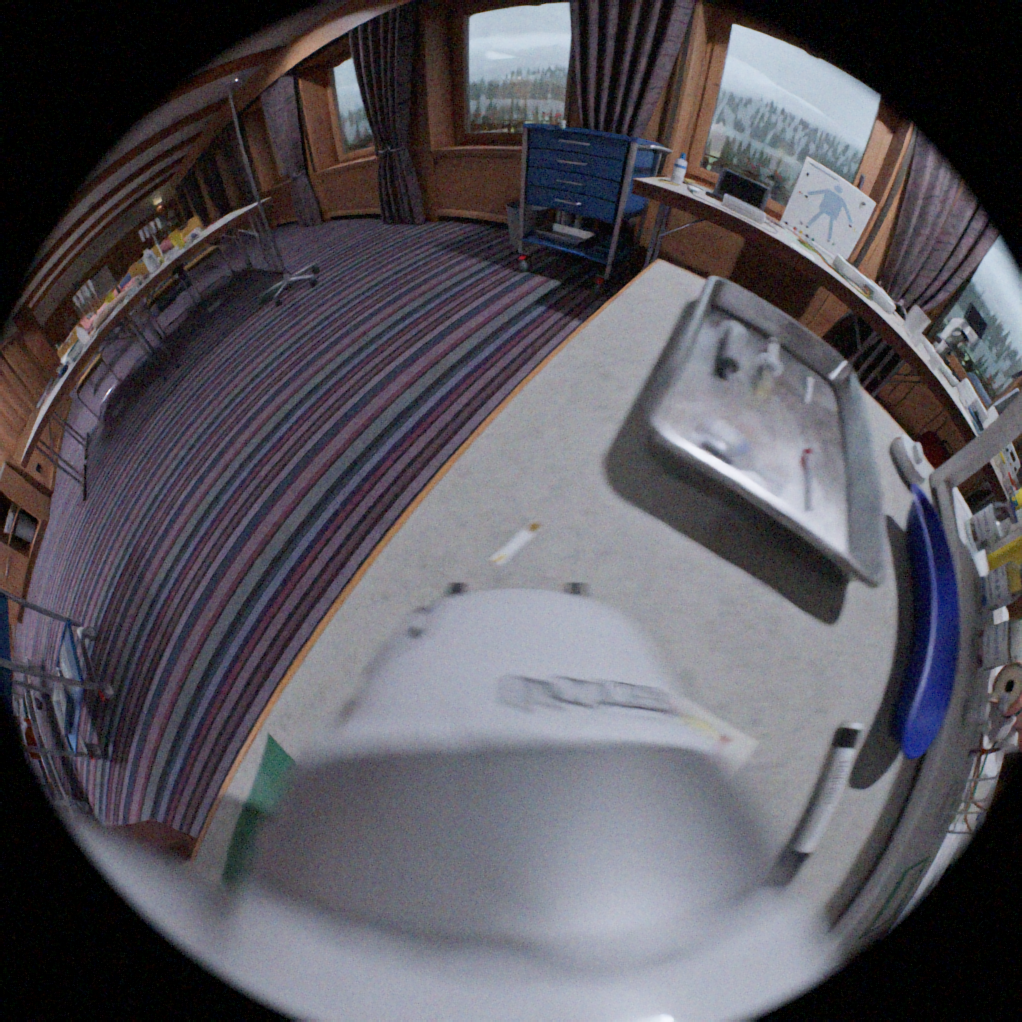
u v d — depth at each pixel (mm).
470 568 165
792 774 114
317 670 139
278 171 2023
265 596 842
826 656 144
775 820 102
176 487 986
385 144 1369
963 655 98
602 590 163
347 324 1394
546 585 163
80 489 950
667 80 506
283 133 1146
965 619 113
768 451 205
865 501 171
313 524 949
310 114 1069
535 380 219
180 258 868
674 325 263
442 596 159
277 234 2566
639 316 264
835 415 235
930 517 157
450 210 1957
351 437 1089
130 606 737
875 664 138
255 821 92
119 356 1756
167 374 1363
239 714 673
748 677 143
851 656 143
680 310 278
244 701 695
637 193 776
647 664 61
